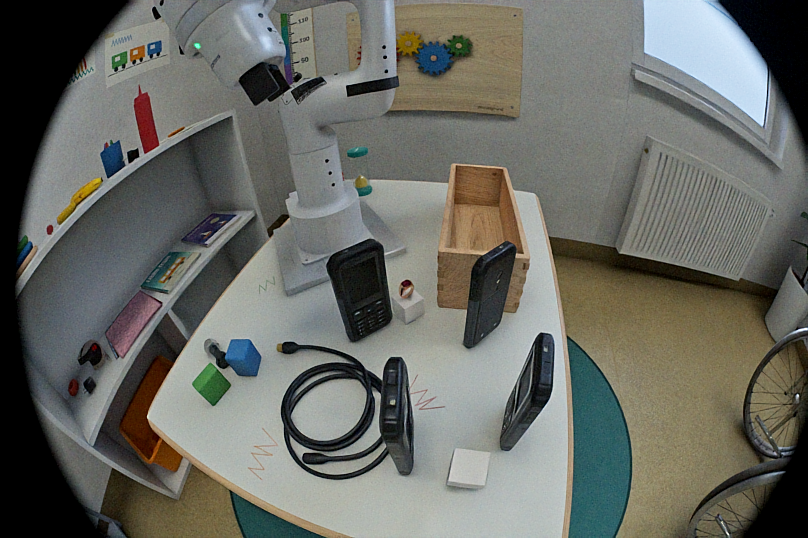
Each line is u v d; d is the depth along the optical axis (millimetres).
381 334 382
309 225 442
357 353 360
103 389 365
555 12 641
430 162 1188
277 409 298
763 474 153
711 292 1113
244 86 136
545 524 198
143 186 613
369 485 241
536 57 795
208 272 1019
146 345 695
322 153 394
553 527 193
